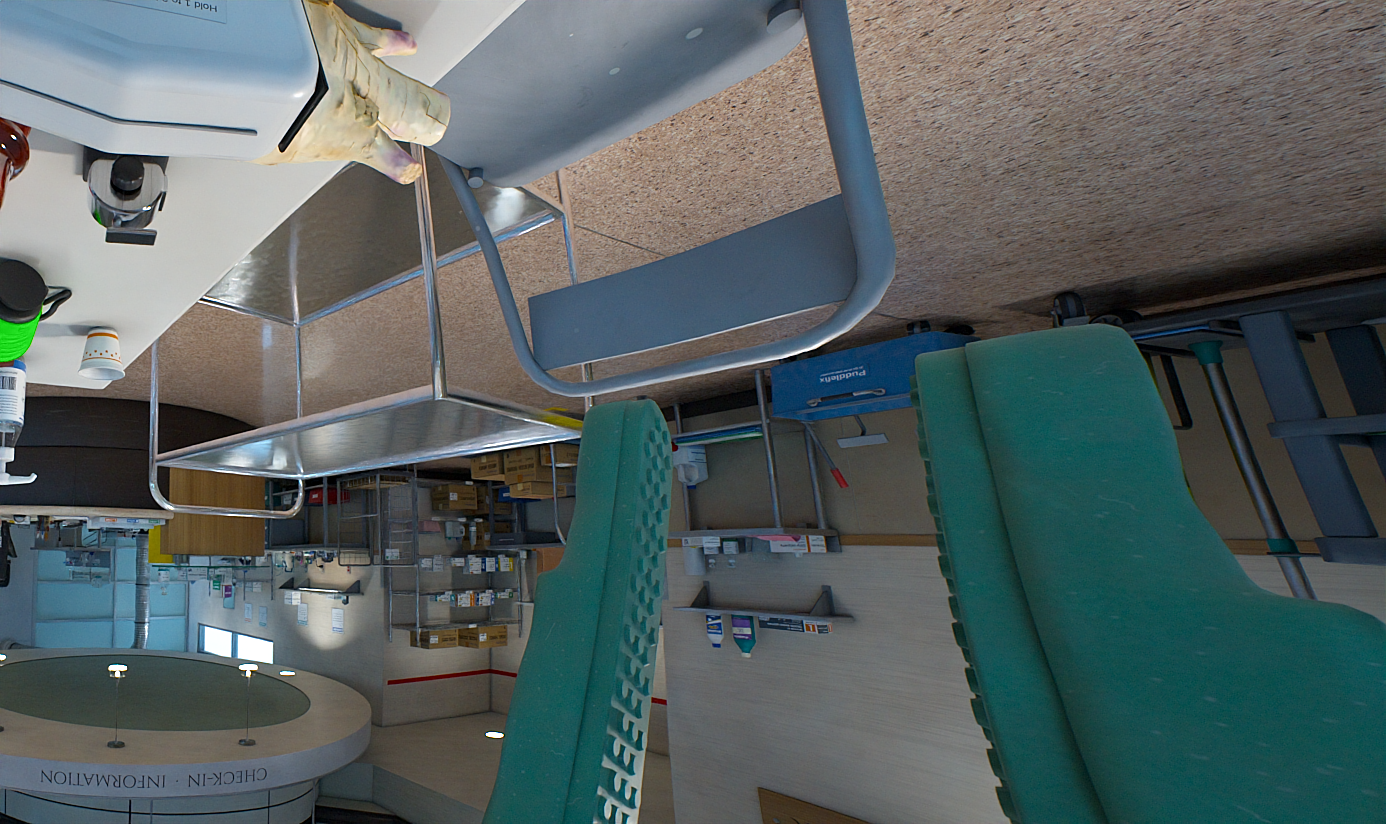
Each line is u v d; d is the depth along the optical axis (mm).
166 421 4257
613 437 102
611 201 1678
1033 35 1180
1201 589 56
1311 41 1270
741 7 595
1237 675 53
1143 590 57
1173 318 2096
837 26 566
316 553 7576
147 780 3976
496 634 6588
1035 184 1615
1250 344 2014
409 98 294
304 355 3205
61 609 10420
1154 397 65
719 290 721
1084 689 56
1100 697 55
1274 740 51
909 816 2858
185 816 4643
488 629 6557
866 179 583
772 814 3244
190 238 566
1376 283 1909
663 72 673
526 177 888
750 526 3444
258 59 156
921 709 2830
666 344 771
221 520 4435
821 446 2973
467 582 7101
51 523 4758
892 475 2939
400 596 6767
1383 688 50
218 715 5431
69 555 9420
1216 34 1228
